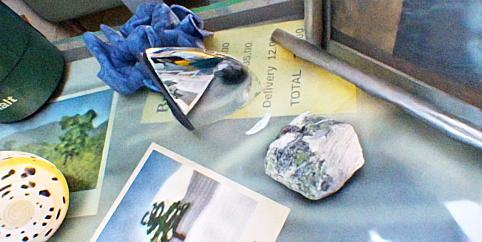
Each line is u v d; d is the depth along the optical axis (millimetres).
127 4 521
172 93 205
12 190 199
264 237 186
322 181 173
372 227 180
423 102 173
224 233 195
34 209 209
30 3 1439
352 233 182
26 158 210
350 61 210
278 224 187
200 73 199
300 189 179
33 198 207
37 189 208
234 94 219
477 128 159
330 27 207
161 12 235
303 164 177
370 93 189
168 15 233
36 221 211
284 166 181
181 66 194
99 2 1405
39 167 211
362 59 201
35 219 210
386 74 195
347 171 175
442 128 167
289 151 180
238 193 203
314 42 211
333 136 177
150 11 264
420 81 182
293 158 178
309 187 175
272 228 187
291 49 218
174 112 222
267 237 186
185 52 191
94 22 1709
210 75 202
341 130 181
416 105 173
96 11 1469
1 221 198
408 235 173
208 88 208
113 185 248
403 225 175
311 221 191
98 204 245
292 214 197
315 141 174
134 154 254
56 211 220
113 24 1651
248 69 212
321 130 183
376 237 177
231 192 205
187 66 195
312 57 209
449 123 164
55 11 1468
